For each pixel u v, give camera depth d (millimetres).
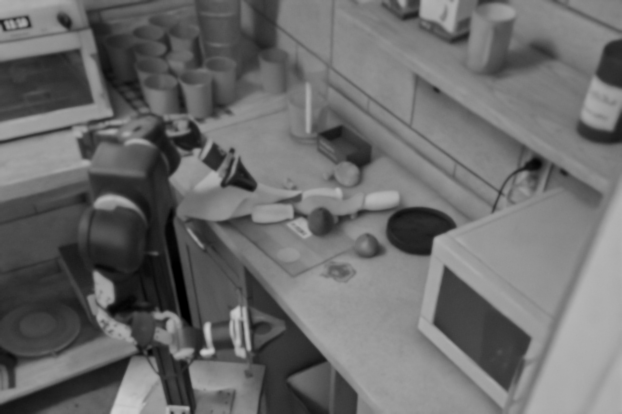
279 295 1580
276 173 1908
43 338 2472
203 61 2314
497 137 1625
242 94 2185
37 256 2694
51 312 2562
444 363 1449
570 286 591
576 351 609
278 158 1958
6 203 1904
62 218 2646
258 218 1717
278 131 2052
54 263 2752
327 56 2083
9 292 2678
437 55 1422
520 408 718
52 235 2670
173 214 1432
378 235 1738
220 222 1754
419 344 1485
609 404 587
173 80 2034
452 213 1806
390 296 1586
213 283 2067
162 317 1308
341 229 1751
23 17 1777
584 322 588
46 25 1813
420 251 1677
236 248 1693
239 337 1271
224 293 2016
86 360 2459
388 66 1860
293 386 2121
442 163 1823
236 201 1814
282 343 2051
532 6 1421
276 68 2131
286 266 1640
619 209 516
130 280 1313
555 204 1386
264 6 2278
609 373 588
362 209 1793
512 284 1226
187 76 2064
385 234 1741
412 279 1628
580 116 1223
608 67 1134
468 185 1771
